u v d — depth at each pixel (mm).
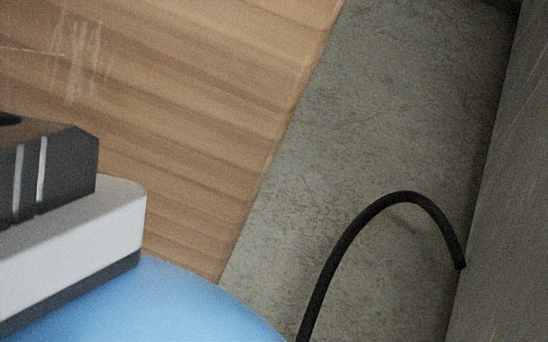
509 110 875
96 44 361
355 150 912
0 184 131
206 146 371
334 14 343
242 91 359
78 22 358
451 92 983
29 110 377
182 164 376
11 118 143
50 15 359
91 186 147
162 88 364
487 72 1011
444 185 915
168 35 355
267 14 346
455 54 1014
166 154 375
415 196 813
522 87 864
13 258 127
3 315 127
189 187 379
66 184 142
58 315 141
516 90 880
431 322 830
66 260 136
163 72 361
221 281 802
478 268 762
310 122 917
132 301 145
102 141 377
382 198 801
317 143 905
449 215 897
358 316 816
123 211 145
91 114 373
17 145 133
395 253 859
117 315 143
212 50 355
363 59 978
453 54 1013
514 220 723
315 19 344
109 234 143
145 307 145
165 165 377
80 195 145
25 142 134
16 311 129
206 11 349
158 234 390
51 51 365
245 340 149
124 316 143
